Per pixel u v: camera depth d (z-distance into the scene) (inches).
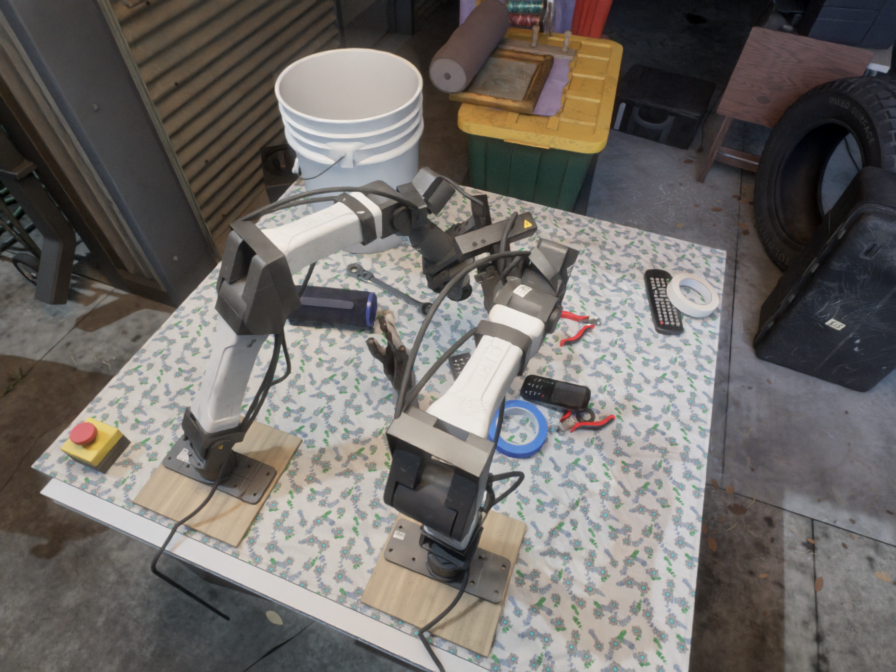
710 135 122.36
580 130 71.78
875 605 62.39
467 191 58.71
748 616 61.42
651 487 38.29
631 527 36.52
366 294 45.14
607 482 38.46
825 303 71.41
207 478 36.57
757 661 58.71
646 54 146.32
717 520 68.13
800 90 94.43
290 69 45.48
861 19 88.84
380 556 34.71
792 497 70.17
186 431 34.35
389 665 57.85
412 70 45.94
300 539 35.65
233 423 34.07
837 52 89.39
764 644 59.72
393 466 21.11
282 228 29.74
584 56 84.51
